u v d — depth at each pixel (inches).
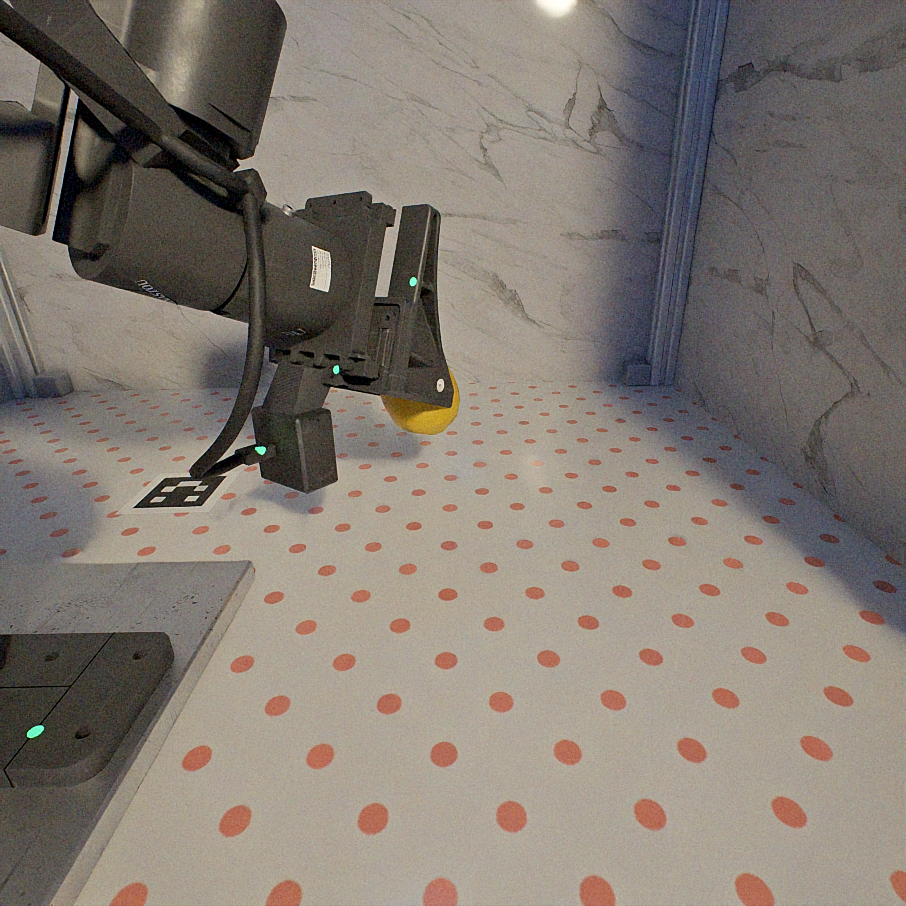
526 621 11.67
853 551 13.80
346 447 20.69
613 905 6.86
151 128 7.15
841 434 15.22
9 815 7.47
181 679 9.68
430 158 24.06
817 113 15.97
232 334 27.21
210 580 12.25
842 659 10.51
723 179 21.67
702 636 11.15
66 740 8.08
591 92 23.07
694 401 24.76
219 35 7.49
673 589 12.55
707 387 23.43
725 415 21.88
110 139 7.48
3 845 7.11
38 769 7.68
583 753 8.79
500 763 8.66
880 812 7.85
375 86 22.95
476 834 7.68
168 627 10.86
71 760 7.78
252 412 11.54
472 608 12.09
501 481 17.80
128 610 11.36
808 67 16.34
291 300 9.91
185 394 27.43
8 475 18.98
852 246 14.66
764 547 14.04
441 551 14.16
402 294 11.11
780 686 9.95
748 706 9.56
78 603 11.60
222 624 11.32
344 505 16.53
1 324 26.09
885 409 13.63
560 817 7.87
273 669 10.56
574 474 18.17
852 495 14.84
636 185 24.52
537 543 14.42
